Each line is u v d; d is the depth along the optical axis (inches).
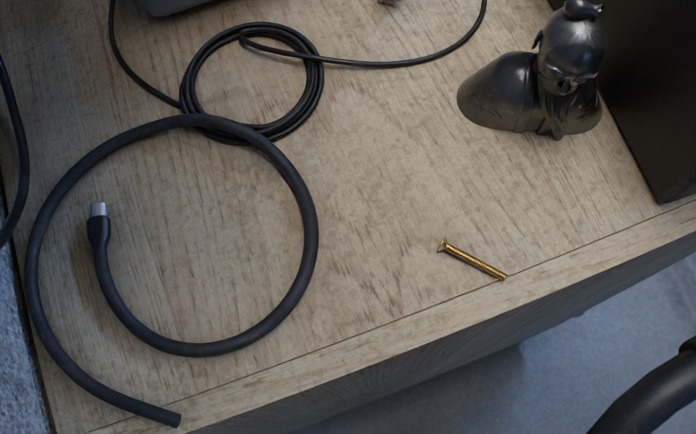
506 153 14.19
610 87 14.08
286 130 14.23
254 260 13.36
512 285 13.16
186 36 15.32
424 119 14.49
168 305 13.03
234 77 14.90
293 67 14.98
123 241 13.51
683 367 9.93
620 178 13.98
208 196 13.86
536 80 13.18
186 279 13.22
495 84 13.47
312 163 14.12
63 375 12.51
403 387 39.11
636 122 13.48
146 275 13.25
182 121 13.94
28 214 13.74
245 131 13.74
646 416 9.84
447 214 13.70
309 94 14.42
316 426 45.65
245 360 12.65
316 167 14.09
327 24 15.40
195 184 13.96
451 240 13.50
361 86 14.79
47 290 13.13
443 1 15.64
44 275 13.25
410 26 15.37
